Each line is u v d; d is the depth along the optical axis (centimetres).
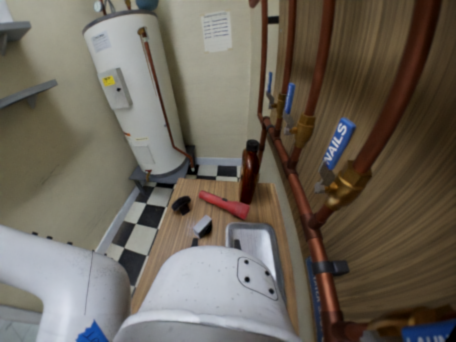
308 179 24.9
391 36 6.8
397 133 8.0
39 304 52.6
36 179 64.1
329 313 9.2
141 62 75.9
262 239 32.8
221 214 41.3
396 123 6.5
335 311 9.0
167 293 5.2
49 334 5.4
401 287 5.1
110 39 64.7
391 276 6.4
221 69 108.9
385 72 8.4
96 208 103.9
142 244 110.1
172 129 110.3
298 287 24.0
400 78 5.4
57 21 64.8
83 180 93.9
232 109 127.7
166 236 38.6
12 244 7.4
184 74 118.7
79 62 85.2
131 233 119.5
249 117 118.7
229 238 34.7
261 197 43.0
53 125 73.2
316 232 16.3
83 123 93.3
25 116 58.1
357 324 6.0
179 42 103.3
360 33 10.2
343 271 11.6
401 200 7.3
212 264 6.4
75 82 84.5
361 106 12.2
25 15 47.6
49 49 64.6
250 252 31.0
